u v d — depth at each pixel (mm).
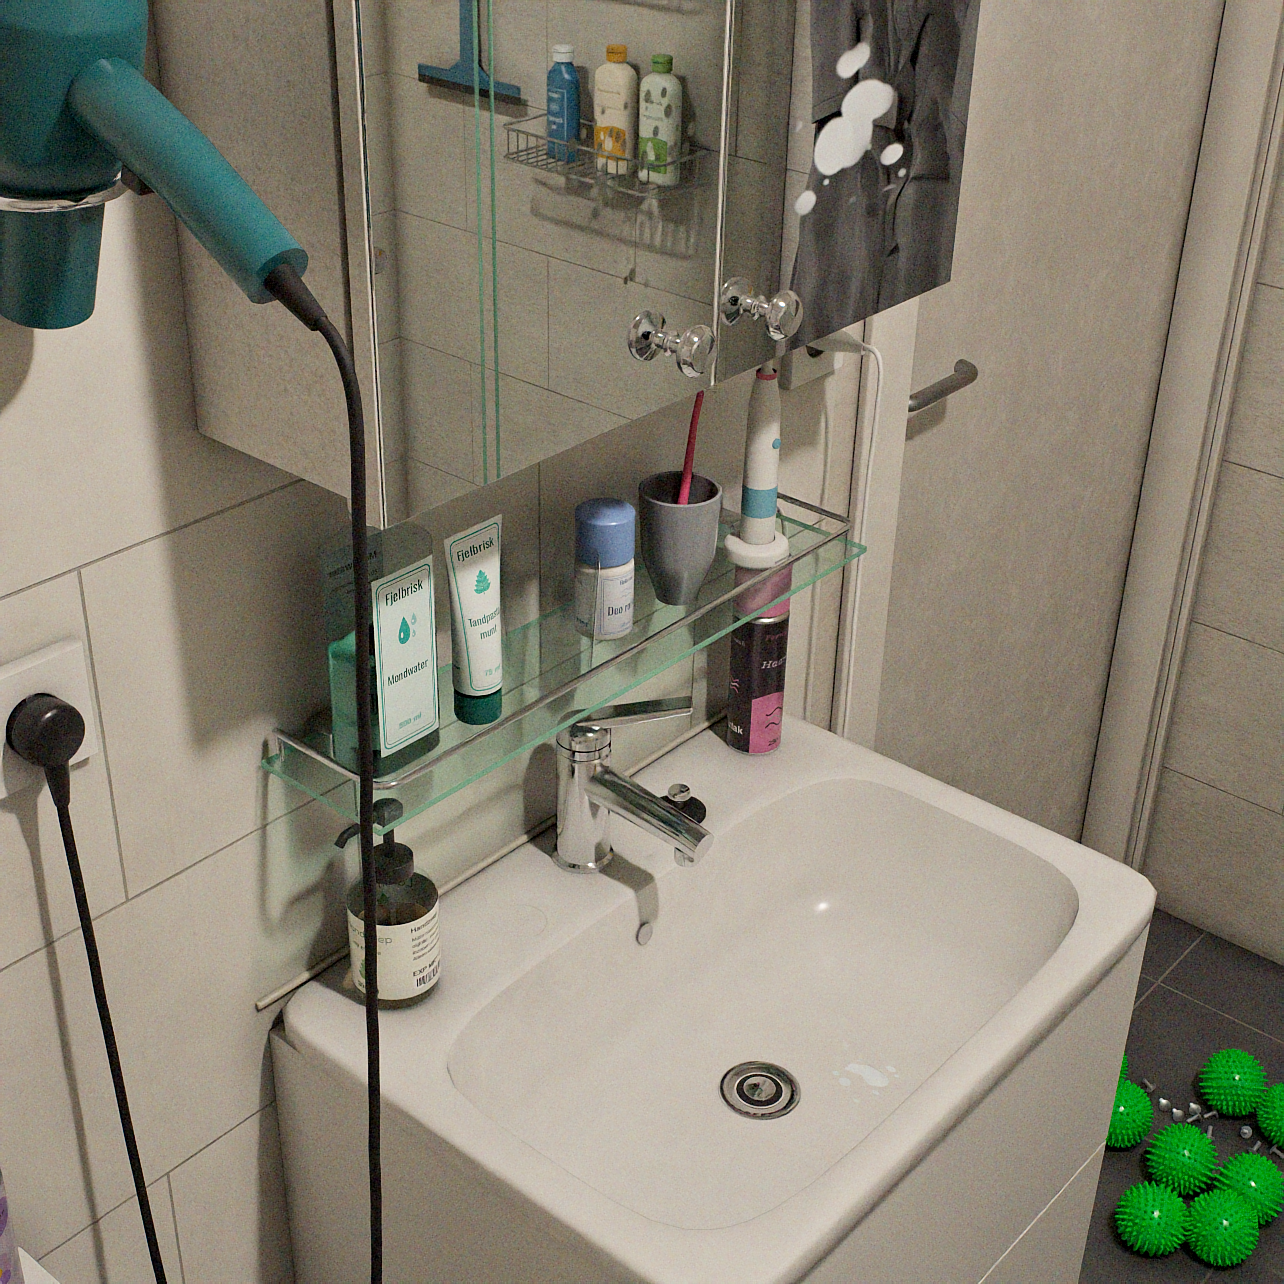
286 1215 1479
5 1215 1075
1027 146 1997
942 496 2124
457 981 1393
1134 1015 2645
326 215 977
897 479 1831
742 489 1521
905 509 2067
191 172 832
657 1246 1175
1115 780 2784
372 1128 1065
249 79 977
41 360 1032
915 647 2204
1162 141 2248
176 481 1136
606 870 1517
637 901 1502
